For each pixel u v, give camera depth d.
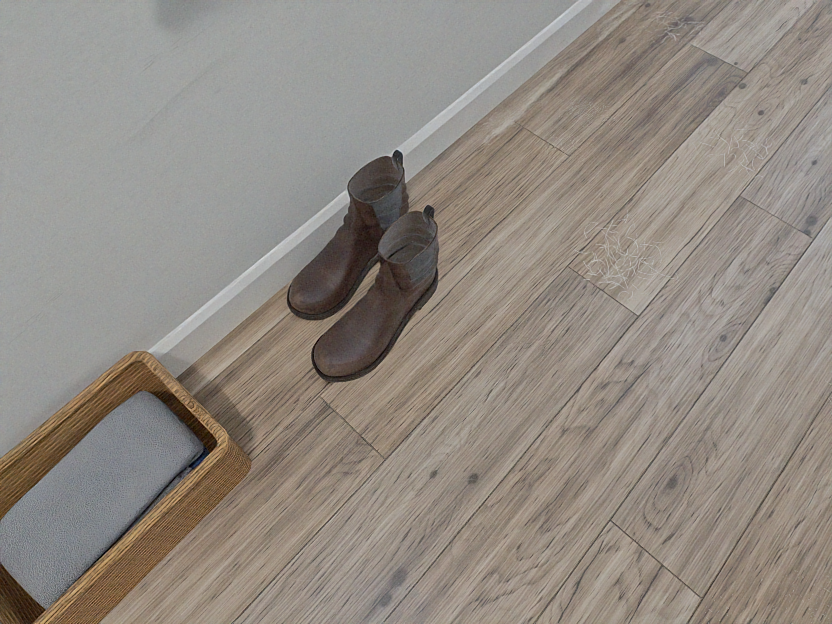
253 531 0.849
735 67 1.294
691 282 1.036
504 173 1.160
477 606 0.799
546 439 0.906
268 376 0.963
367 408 0.935
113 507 0.750
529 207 1.120
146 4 0.550
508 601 0.801
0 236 0.585
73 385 0.806
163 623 0.795
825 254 1.059
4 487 0.772
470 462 0.891
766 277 1.038
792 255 1.059
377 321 0.923
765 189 1.132
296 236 0.985
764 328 0.991
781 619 0.786
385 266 0.867
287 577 0.819
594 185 1.143
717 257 1.060
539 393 0.942
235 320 0.992
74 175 0.605
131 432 0.795
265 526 0.852
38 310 0.679
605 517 0.851
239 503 0.868
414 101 1.016
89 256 0.686
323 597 0.807
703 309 1.010
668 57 1.313
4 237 0.589
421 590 0.809
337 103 0.858
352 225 0.956
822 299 1.015
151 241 0.747
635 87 1.270
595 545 0.833
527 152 1.186
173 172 0.703
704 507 0.855
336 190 1.004
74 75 0.540
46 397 0.780
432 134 1.111
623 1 1.409
